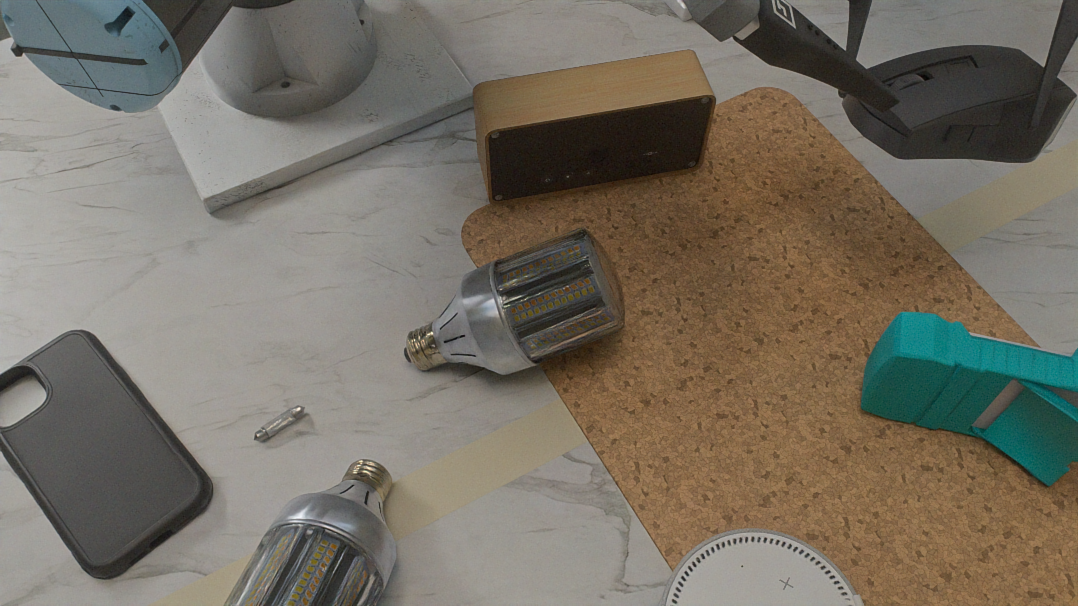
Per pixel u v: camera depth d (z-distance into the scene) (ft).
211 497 1.752
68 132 2.250
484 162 2.026
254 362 1.915
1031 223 2.103
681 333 1.938
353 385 1.886
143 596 1.662
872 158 2.206
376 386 1.885
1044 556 1.688
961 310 1.967
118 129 2.255
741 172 2.168
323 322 1.965
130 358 1.920
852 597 1.476
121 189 2.157
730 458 1.790
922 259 2.037
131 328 1.958
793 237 2.069
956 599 1.648
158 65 1.592
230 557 1.700
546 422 1.842
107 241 2.078
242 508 1.749
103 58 1.593
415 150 2.219
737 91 2.322
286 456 1.804
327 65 2.151
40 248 2.068
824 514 1.731
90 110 2.289
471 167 2.191
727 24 1.232
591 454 1.806
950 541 1.703
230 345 1.936
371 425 1.839
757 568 1.500
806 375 1.885
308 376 1.897
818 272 2.019
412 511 1.745
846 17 2.465
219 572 1.684
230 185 2.099
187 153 2.149
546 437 1.825
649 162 2.115
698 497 1.748
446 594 1.664
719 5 1.211
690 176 2.162
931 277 2.012
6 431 1.790
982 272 2.032
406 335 1.948
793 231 2.077
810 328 1.944
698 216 2.100
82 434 1.787
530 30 2.439
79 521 1.695
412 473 1.785
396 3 2.421
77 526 1.690
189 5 1.631
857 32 1.630
